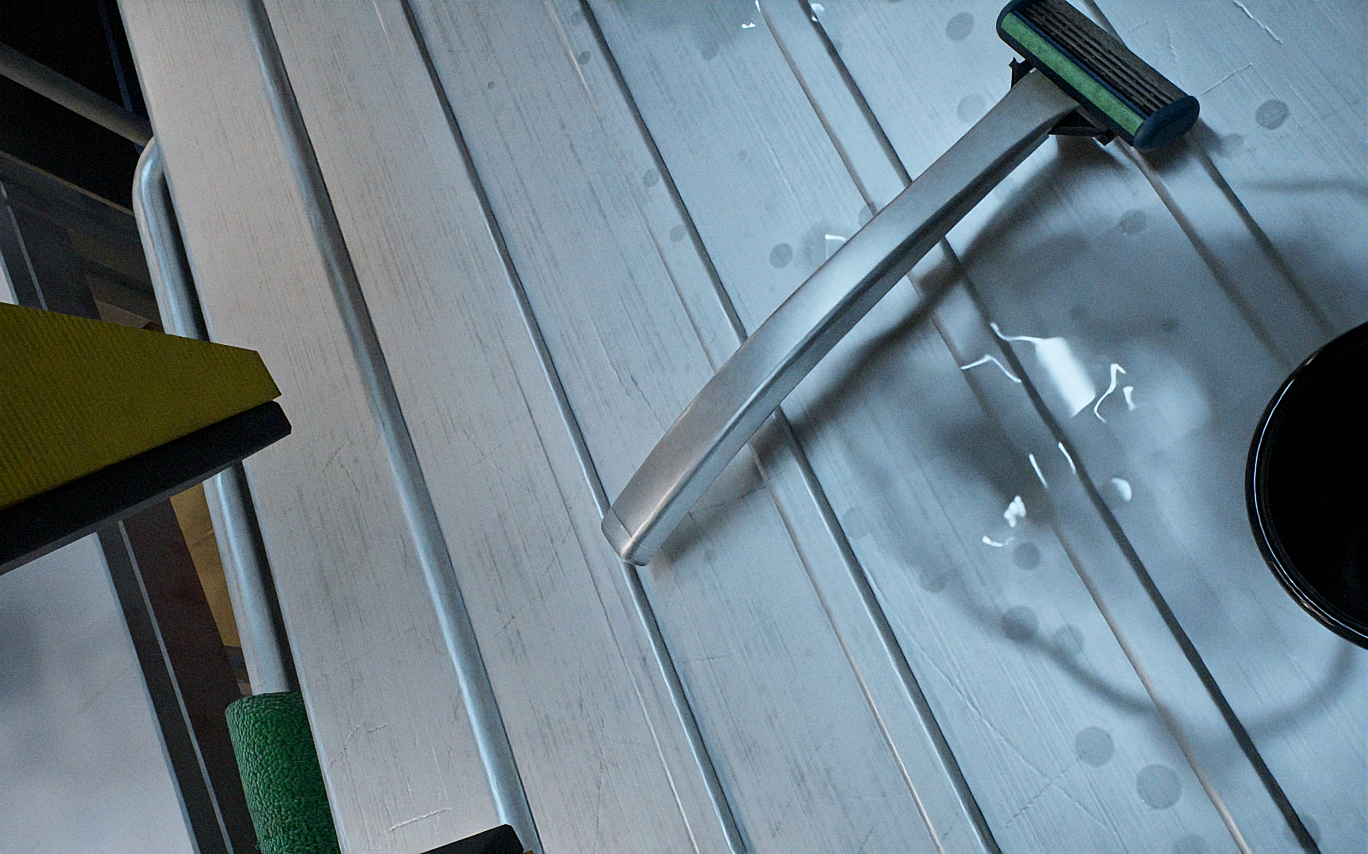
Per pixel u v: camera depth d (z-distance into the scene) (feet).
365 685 1.036
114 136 5.153
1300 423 0.561
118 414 0.204
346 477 1.099
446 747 0.982
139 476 0.206
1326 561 0.596
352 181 1.198
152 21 1.387
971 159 0.817
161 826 1.743
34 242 2.359
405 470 1.074
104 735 1.840
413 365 1.108
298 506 1.120
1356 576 0.641
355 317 1.144
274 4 1.312
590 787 0.926
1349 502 0.637
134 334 0.213
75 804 1.837
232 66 1.302
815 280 0.840
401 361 1.116
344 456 1.106
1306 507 0.588
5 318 0.193
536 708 0.965
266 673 1.279
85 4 5.509
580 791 0.929
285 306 1.186
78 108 4.318
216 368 0.226
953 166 0.820
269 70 1.277
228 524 1.353
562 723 0.950
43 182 2.504
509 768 0.961
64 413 0.195
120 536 1.992
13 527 0.186
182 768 1.776
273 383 0.237
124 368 0.209
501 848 0.242
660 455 0.883
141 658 1.854
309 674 1.069
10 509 0.187
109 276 2.620
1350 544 0.646
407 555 1.045
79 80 5.173
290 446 1.142
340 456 1.108
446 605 1.018
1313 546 0.585
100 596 1.913
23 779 1.904
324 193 1.213
